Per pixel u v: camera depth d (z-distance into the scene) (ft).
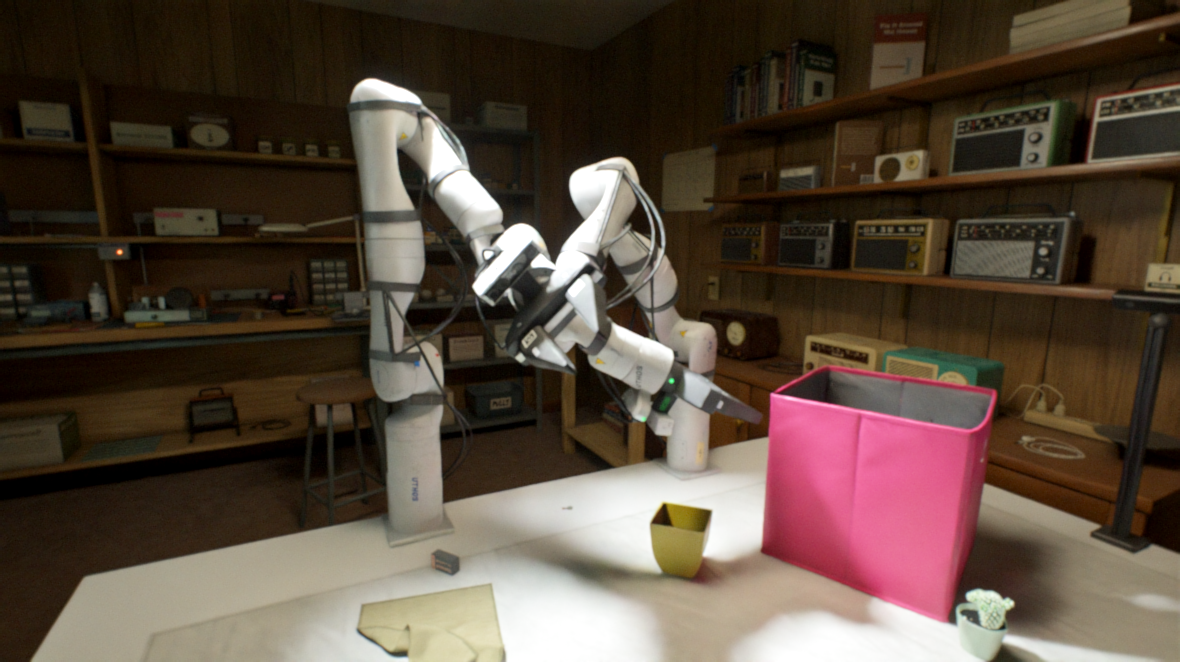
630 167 3.196
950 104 5.748
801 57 6.520
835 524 2.813
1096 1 4.134
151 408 9.316
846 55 6.748
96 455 8.502
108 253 8.033
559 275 2.175
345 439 11.024
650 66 10.282
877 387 3.405
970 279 5.129
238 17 9.216
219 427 9.636
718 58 8.694
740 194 7.779
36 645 5.596
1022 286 4.582
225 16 9.136
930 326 6.106
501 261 2.139
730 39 8.435
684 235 9.782
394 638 2.413
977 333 5.689
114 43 8.567
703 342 3.923
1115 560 3.051
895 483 2.599
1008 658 2.336
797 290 7.680
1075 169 4.216
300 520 7.833
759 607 2.650
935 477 2.490
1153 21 3.782
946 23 5.722
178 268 9.310
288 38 9.578
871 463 2.657
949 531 2.483
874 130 6.219
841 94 6.849
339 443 10.984
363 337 10.555
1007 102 5.298
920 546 2.569
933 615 2.569
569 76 11.997
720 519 3.473
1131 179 4.565
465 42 10.912
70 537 7.585
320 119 9.912
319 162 9.343
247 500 8.653
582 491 3.851
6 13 7.987
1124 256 4.640
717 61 8.719
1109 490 3.702
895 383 3.337
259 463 10.061
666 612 2.612
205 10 9.006
